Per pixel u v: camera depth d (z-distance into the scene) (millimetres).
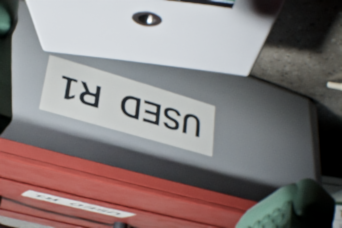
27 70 341
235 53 272
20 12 353
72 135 339
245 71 290
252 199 374
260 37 252
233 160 378
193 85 386
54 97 342
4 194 438
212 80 394
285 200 157
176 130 368
